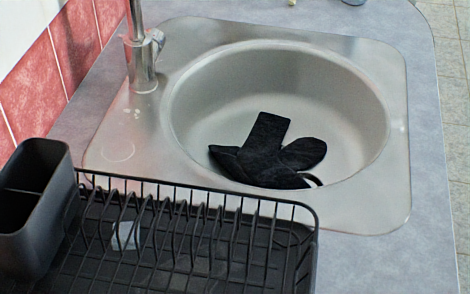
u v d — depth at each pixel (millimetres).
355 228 748
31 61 781
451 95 2389
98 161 829
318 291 681
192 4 1165
